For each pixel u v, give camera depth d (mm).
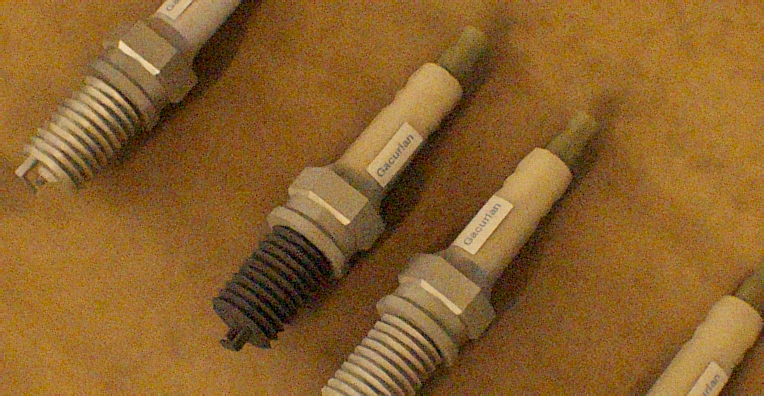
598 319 372
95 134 362
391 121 368
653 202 378
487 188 378
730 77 384
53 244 372
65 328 369
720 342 361
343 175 362
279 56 383
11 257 371
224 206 375
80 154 361
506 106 382
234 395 367
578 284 374
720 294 374
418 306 355
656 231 377
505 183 370
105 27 383
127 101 365
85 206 374
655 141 381
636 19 387
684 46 386
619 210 377
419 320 353
